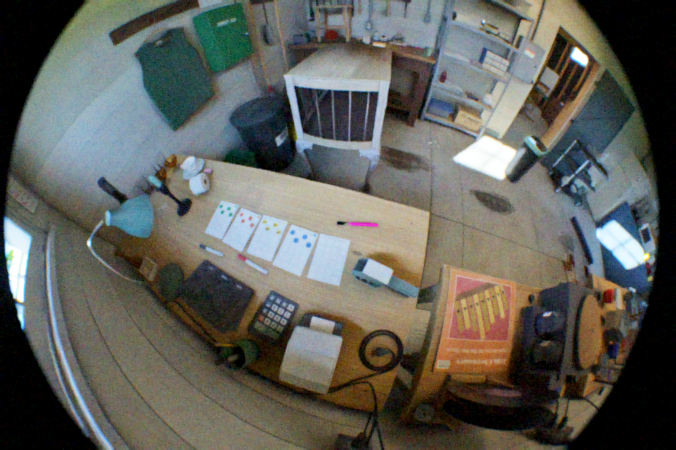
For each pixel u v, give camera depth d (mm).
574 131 1000
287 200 692
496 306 419
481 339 380
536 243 1249
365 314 497
